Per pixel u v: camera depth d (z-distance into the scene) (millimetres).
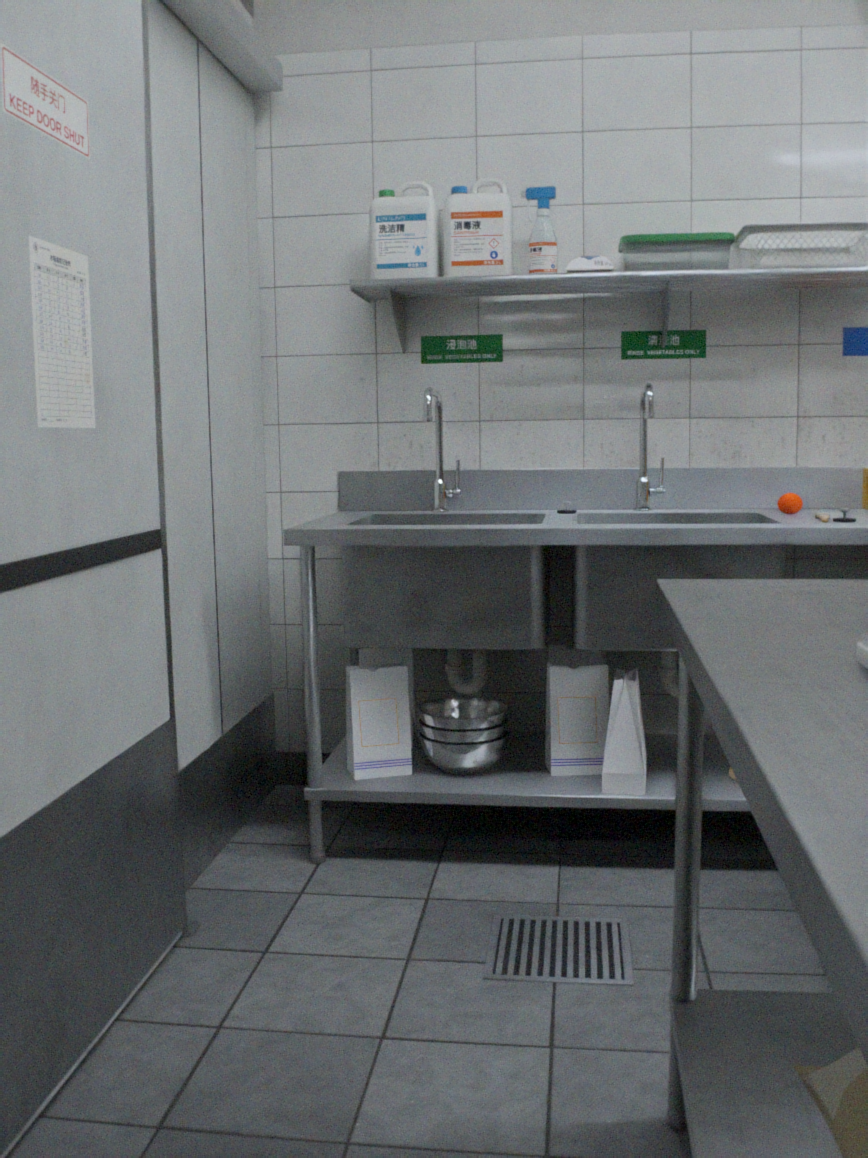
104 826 1937
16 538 1633
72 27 1787
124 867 2023
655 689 3216
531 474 3155
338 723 3357
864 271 2723
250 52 2755
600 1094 1757
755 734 767
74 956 1812
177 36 2512
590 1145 1626
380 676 2813
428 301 3152
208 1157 1608
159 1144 1639
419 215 2928
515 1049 1898
